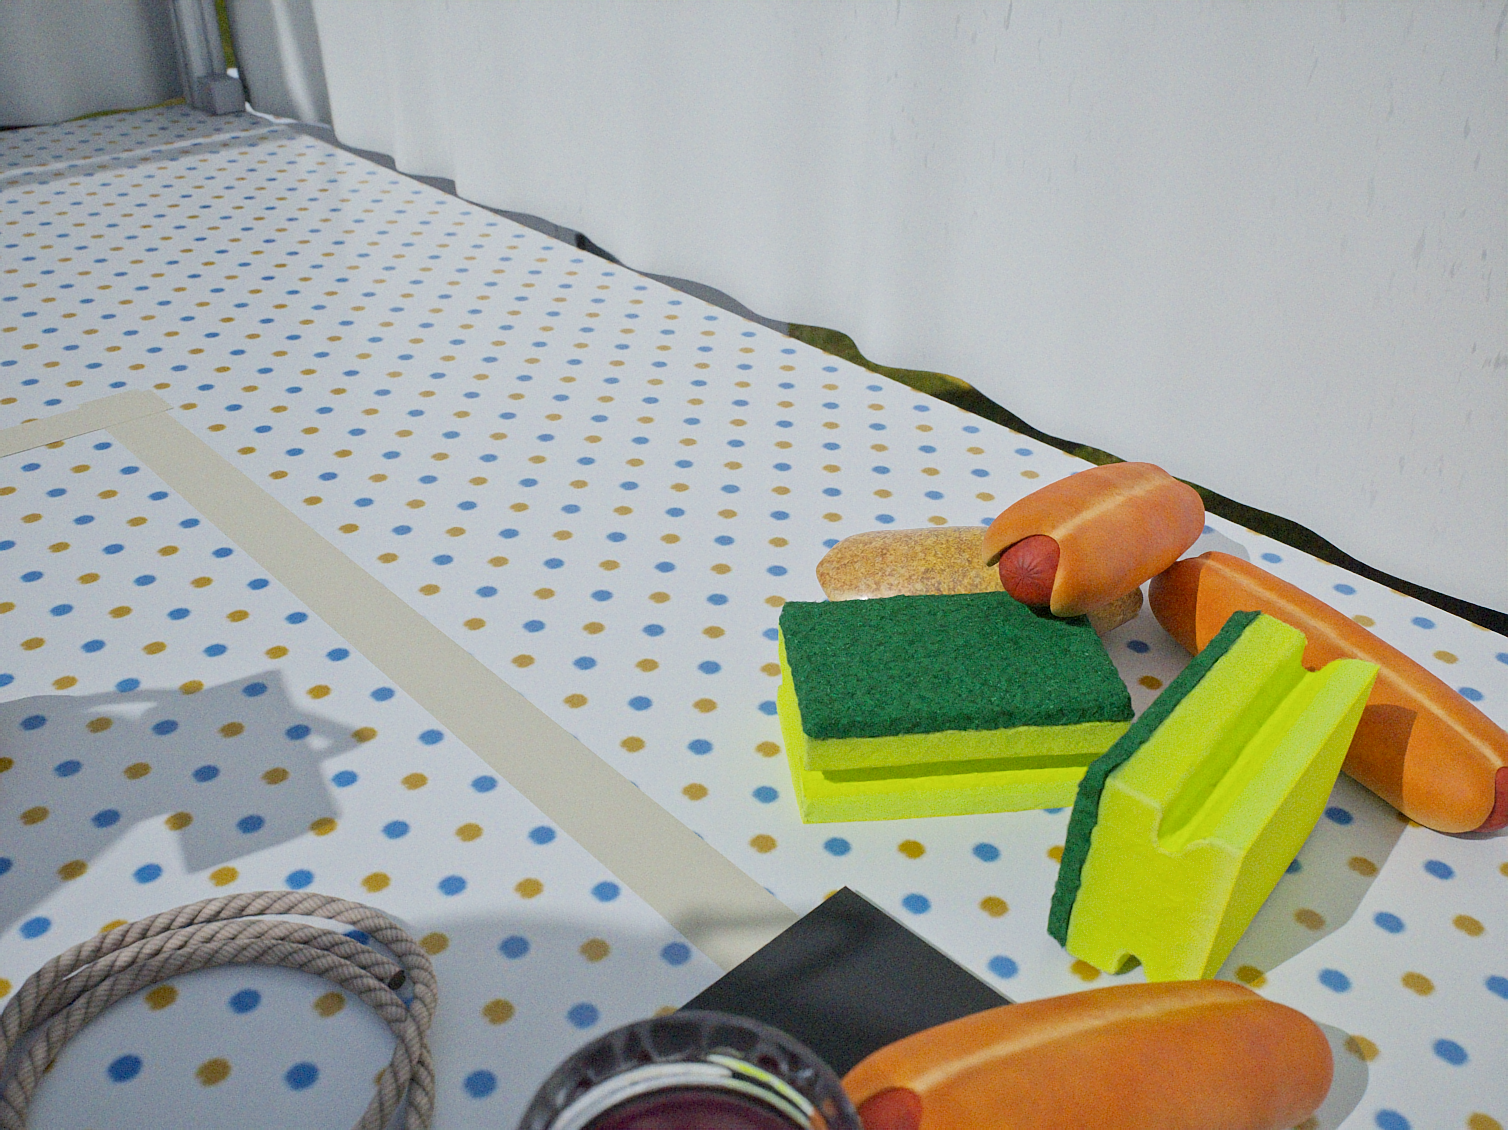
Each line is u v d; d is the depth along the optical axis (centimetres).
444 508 59.2
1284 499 59.1
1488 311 49.2
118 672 48.8
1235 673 38.6
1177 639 50.1
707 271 82.4
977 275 68.2
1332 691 38.4
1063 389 64.6
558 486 61.0
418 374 71.1
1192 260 57.8
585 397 69.0
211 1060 34.9
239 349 73.6
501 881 40.3
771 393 69.7
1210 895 34.0
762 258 77.0
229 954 37.2
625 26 77.7
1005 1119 25.0
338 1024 35.9
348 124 107.3
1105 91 57.4
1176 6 54.2
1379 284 52.7
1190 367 59.9
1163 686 48.9
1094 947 37.3
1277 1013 32.2
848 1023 35.6
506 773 44.4
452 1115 33.6
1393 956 38.3
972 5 62.6
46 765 44.5
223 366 71.7
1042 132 61.2
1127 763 35.0
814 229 74.7
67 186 98.3
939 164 66.7
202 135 110.5
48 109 112.5
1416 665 44.9
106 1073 34.5
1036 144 61.8
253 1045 35.3
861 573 50.2
